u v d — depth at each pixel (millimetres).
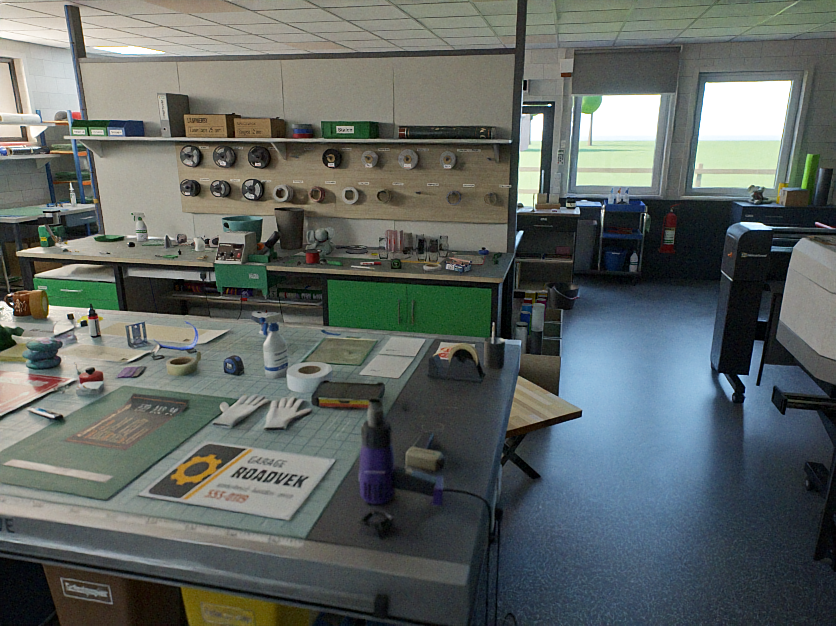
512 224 4589
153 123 5022
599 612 2364
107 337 2668
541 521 2906
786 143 7095
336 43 6893
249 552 1320
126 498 1505
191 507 1468
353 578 1277
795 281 2693
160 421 1893
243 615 1624
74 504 1484
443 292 3994
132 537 1383
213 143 4927
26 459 1679
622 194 7651
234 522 1412
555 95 7431
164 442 1767
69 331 2747
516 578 2538
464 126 4317
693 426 3845
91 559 1413
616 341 5390
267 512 1443
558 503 3046
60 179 7496
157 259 4376
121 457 1687
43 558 1463
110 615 1741
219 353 2478
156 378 2229
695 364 4865
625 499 3082
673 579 2539
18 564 1822
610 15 5249
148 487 1545
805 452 3545
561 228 6404
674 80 7080
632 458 3467
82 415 1935
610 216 7666
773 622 2326
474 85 4387
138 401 2014
